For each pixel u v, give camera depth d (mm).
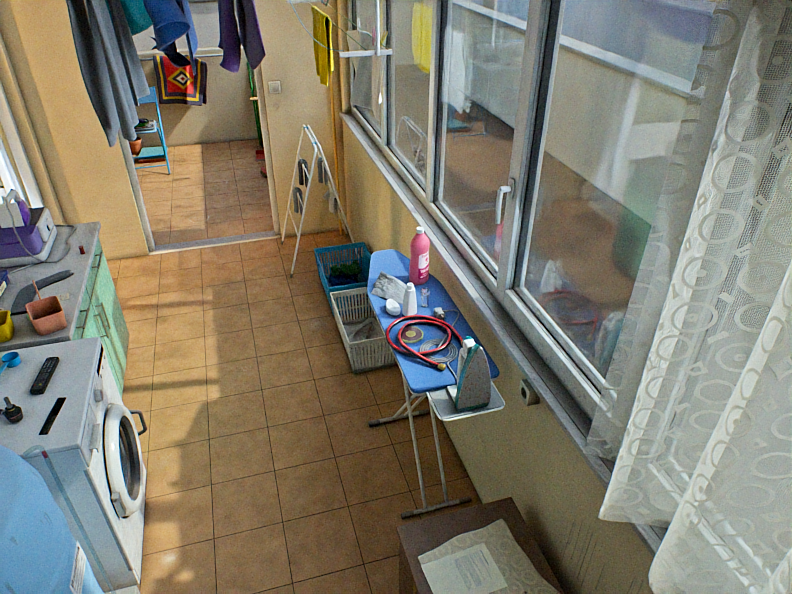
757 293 1037
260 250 4660
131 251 4540
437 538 2045
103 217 4336
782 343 870
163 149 6107
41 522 1488
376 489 2777
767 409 944
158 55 6082
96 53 1686
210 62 6262
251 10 1585
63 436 1915
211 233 4894
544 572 1941
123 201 4315
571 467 1834
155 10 1580
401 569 2184
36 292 2590
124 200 4313
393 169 3428
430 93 2663
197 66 6110
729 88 869
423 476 2841
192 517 2643
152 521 2624
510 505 2158
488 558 1981
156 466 2880
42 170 3970
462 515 2122
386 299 2531
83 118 3937
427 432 3077
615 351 1397
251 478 2825
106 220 4354
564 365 1837
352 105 4265
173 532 2579
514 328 2161
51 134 3933
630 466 1324
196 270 4405
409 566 1961
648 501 1386
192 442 3011
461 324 2385
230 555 2490
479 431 2601
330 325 3845
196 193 5559
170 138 6566
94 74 1629
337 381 3399
